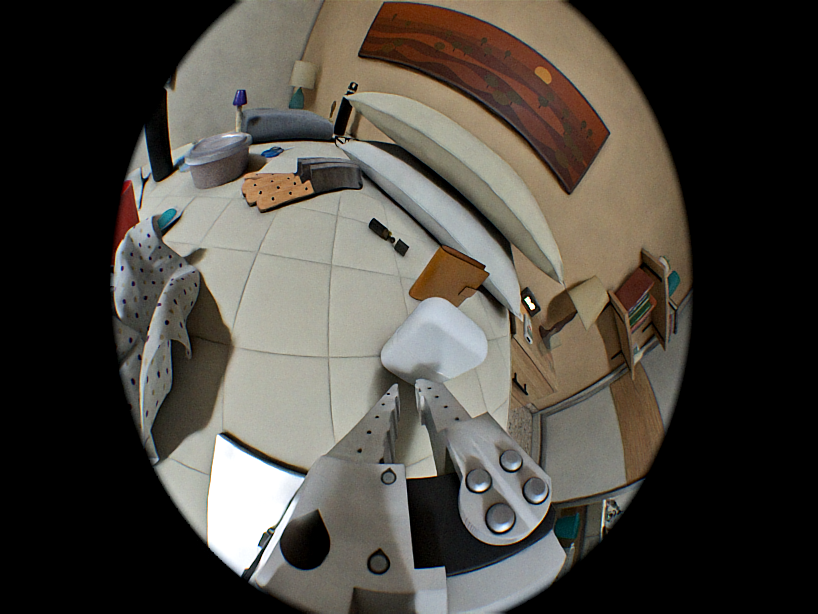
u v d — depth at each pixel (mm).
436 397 74
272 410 95
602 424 339
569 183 387
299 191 241
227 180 172
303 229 224
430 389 81
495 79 348
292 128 359
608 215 309
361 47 449
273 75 511
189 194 106
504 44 221
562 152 349
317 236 232
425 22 280
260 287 145
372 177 394
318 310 173
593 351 551
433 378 149
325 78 649
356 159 382
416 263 319
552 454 595
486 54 293
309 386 126
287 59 485
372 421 59
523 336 489
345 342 170
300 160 260
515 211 248
